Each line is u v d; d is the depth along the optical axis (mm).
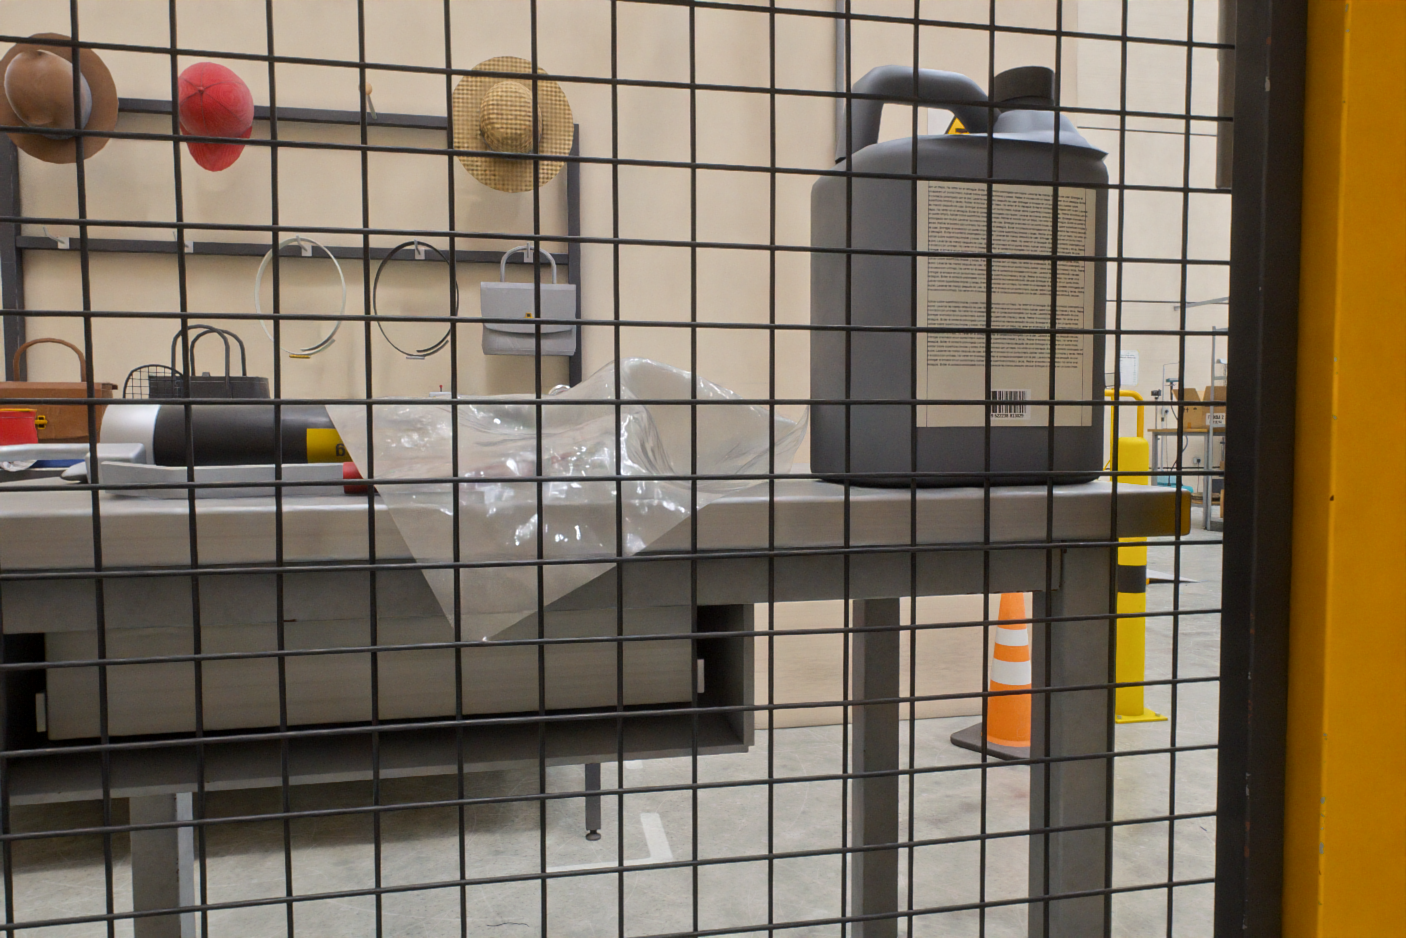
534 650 619
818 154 2781
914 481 490
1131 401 510
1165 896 1833
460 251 2563
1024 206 593
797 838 2093
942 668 2938
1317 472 497
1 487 409
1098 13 10700
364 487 543
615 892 1854
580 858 2000
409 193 2569
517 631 616
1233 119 513
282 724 439
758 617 2816
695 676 473
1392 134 484
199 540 470
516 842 2078
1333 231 485
